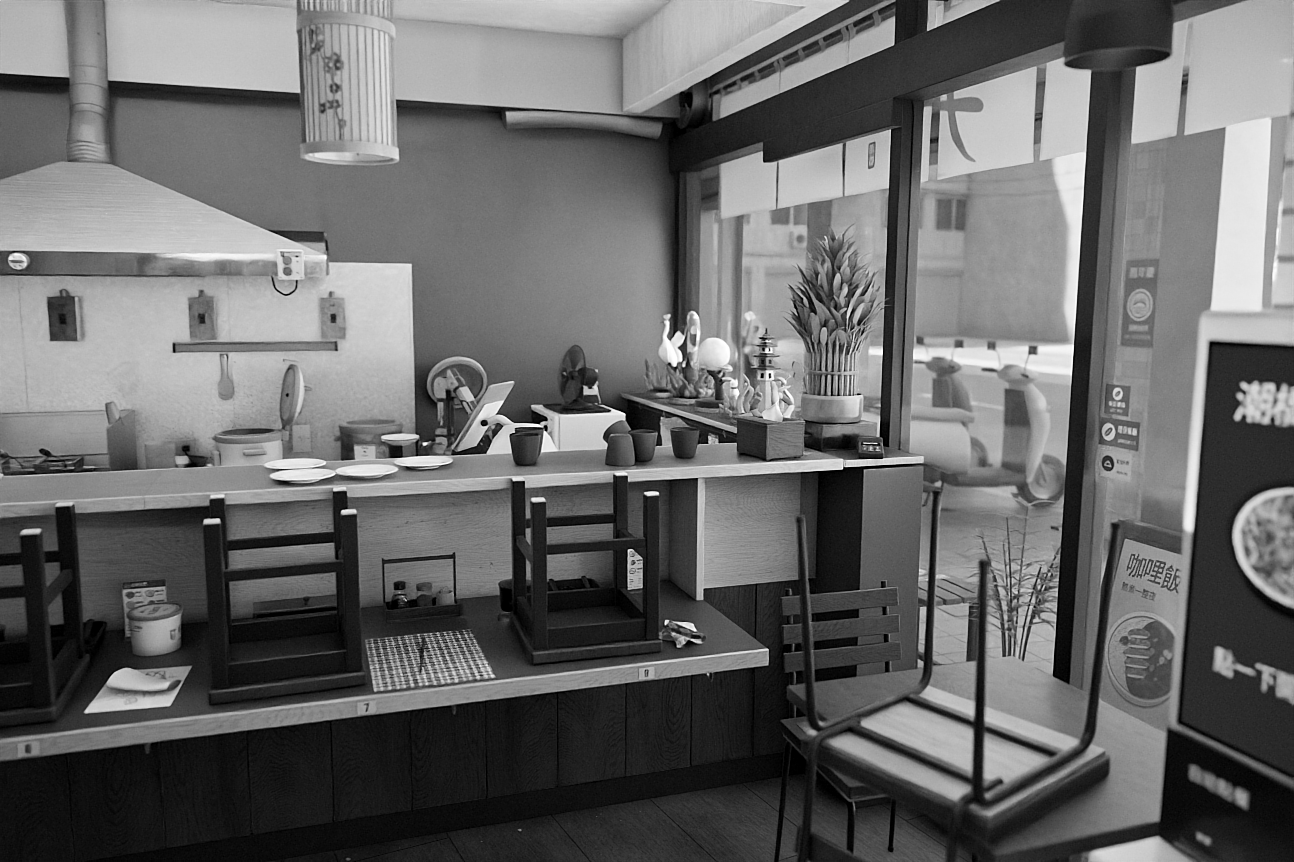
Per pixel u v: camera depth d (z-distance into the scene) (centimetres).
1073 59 176.2
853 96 327.1
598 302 489.3
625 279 492.2
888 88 307.7
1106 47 162.7
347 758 284.5
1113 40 162.1
